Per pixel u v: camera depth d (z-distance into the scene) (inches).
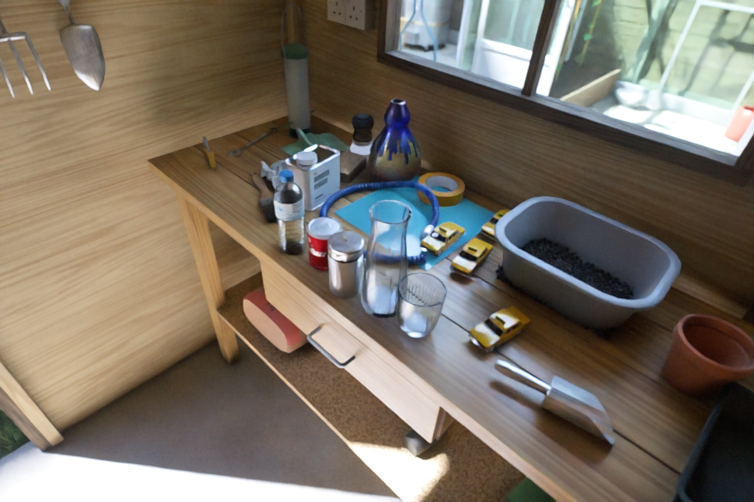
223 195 41.97
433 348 29.20
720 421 25.93
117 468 54.65
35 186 42.43
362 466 56.38
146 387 63.49
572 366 28.62
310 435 59.21
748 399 25.22
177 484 53.57
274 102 57.70
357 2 44.76
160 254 55.99
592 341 30.33
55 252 46.62
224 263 64.52
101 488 52.78
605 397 26.95
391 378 30.34
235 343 65.41
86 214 47.10
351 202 42.36
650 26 156.62
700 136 142.84
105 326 55.12
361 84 51.30
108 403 61.15
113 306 54.61
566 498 22.70
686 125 149.42
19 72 37.61
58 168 43.14
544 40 34.54
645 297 29.57
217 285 57.35
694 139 140.79
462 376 27.62
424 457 45.14
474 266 34.34
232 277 67.01
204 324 67.39
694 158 30.50
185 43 46.26
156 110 47.31
